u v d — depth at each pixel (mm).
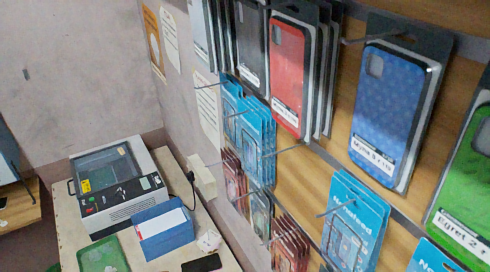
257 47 508
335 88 435
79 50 1388
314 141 516
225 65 651
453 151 281
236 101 698
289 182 640
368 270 469
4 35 1234
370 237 423
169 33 1100
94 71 1464
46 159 1564
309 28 369
